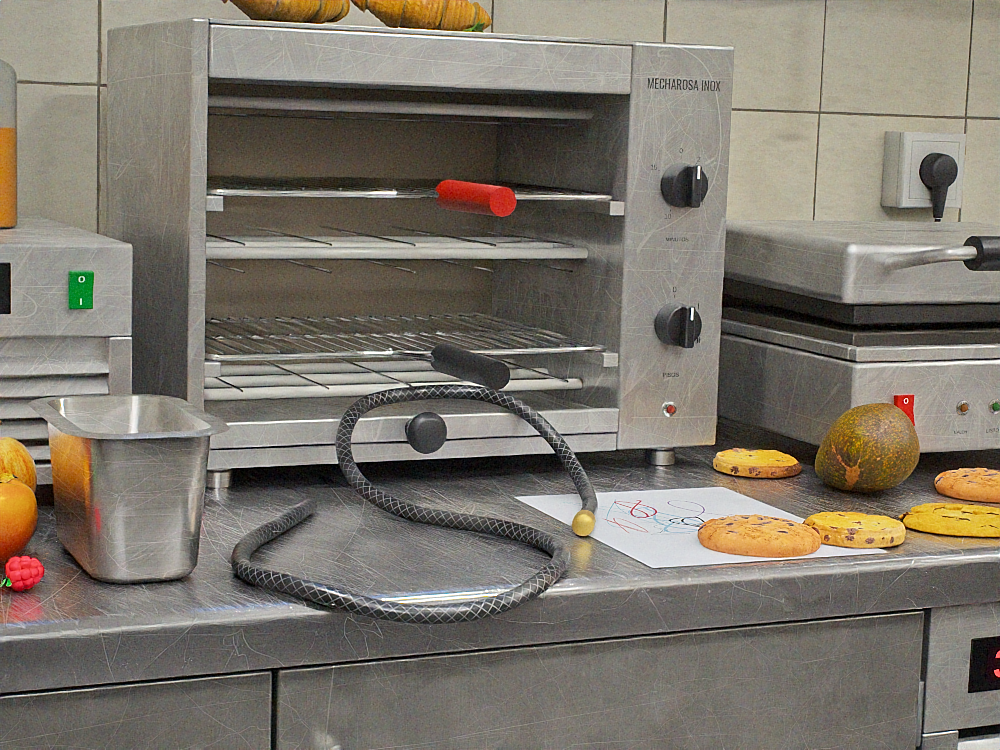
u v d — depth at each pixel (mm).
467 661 1250
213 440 1494
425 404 1743
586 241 1694
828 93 2116
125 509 1200
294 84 1676
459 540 1375
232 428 1499
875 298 1670
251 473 1602
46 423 1425
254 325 1695
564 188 1682
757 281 1788
